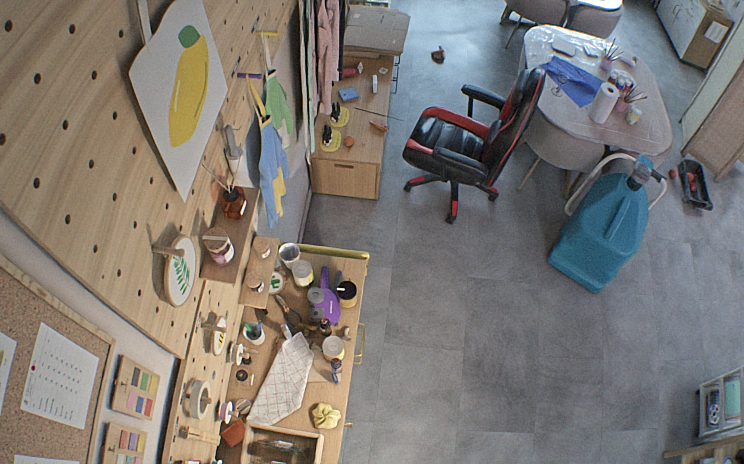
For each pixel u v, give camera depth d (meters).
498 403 2.513
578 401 2.494
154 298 0.982
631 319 2.723
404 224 3.043
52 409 0.624
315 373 1.720
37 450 0.566
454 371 2.608
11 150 0.477
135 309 0.894
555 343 2.670
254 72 1.489
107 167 0.735
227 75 1.251
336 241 2.986
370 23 3.189
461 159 2.501
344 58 3.190
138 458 0.933
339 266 1.926
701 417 2.249
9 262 0.518
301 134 2.609
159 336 1.019
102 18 0.619
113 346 0.839
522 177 3.222
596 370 2.578
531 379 2.572
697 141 3.156
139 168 0.854
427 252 2.953
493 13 4.132
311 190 3.116
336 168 2.866
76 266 0.671
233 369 1.725
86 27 0.583
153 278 0.971
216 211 1.334
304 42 1.912
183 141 0.981
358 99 3.002
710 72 2.943
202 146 1.100
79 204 0.664
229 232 1.311
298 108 2.434
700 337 2.634
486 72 3.714
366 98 3.006
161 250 0.950
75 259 0.666
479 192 3.159
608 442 2.359
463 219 3.062
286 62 2.032
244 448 1.468
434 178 3.061
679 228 3.043
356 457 2.383
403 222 3.050
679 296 2.786
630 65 2.788
